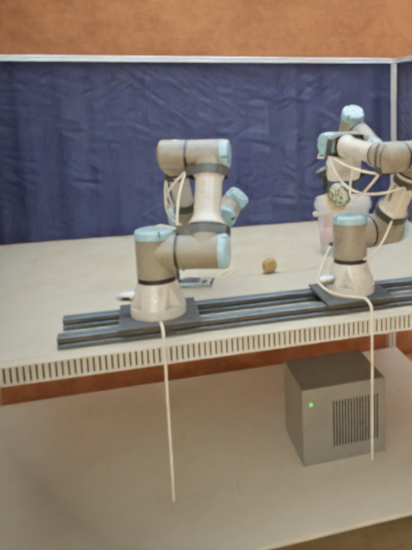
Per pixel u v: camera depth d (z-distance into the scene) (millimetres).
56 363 1303
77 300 1677
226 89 2519
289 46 2883
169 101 2461
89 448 2080
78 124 2363
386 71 2729
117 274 1921
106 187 2432
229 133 2548
